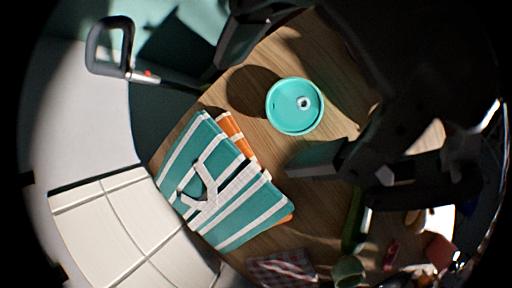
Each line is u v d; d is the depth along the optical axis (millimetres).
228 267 313
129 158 296
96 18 189
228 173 231
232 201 236
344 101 230
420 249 204
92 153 197
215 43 907
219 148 229
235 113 268
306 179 87
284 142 257
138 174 290
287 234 274
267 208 225
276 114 234
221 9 661
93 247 93
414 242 211
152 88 547
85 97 215
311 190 256
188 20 592
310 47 231
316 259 268
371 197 53
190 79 996
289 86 226
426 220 170
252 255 297
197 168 239
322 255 265
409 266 213
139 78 281
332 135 240
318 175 79
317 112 222
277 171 264
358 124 229
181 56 796
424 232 202
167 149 309
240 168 226
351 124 232
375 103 218
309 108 224
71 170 127
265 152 265
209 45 886
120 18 126
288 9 56
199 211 252
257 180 224
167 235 255
